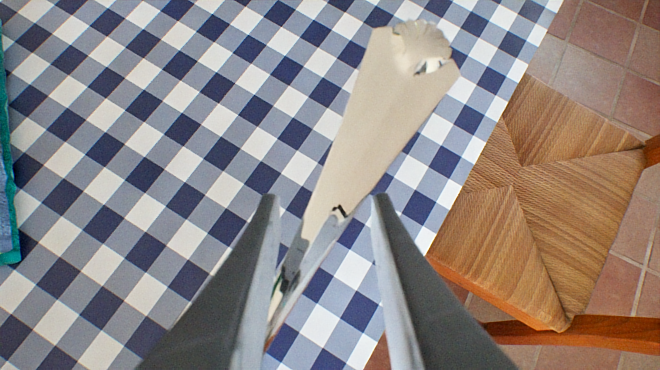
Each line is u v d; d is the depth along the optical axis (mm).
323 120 409
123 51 417
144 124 395
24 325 335
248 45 430
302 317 351
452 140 412
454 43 448
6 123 376
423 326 73
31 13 424
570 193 756
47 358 329
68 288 346
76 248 356
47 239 356
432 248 710
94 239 359
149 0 438
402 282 86
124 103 400
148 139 391
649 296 1175
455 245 711
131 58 416
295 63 427
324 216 121
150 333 339
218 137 396
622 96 1376
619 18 1478
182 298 349
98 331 337
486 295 744
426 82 124
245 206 377
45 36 417
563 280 706
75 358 330
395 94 123
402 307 80
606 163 781
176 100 405
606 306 1158
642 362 1118
